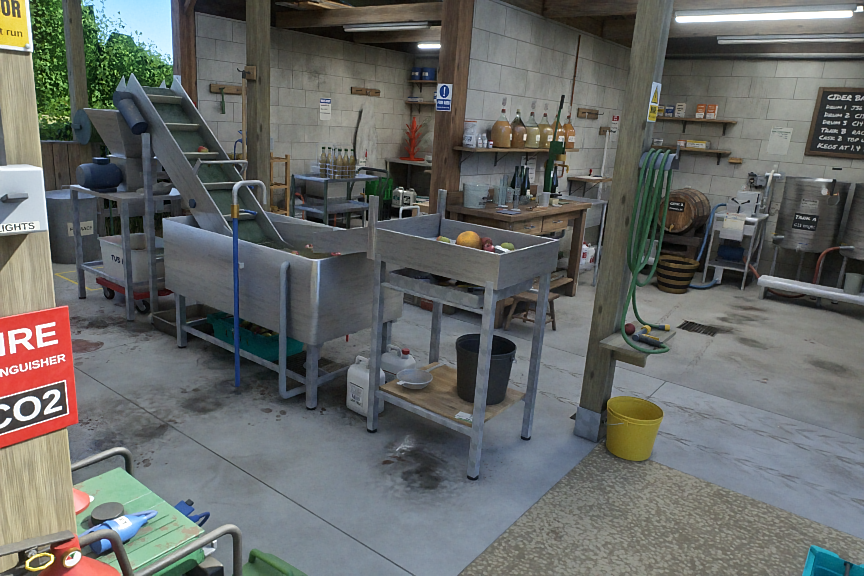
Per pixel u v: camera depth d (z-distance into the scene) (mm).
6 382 908
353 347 4288
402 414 3378
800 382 4225
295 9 7805
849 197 6647
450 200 4951
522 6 5249
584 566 2306
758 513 2711
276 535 2356
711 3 4700
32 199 846
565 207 5332
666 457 3123
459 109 4824
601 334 3110
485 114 5133
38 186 848
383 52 9187
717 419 3583
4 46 818
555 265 2957
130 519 1627
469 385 2981
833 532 2614
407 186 10201
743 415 3659
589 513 2626
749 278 7280
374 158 9432
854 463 3194
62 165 6044
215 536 1637
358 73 8879
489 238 3033
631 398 3237
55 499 1007
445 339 4569
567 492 2766
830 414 3756
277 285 3261
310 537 2358
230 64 7237
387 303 3581
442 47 4700
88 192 4515
